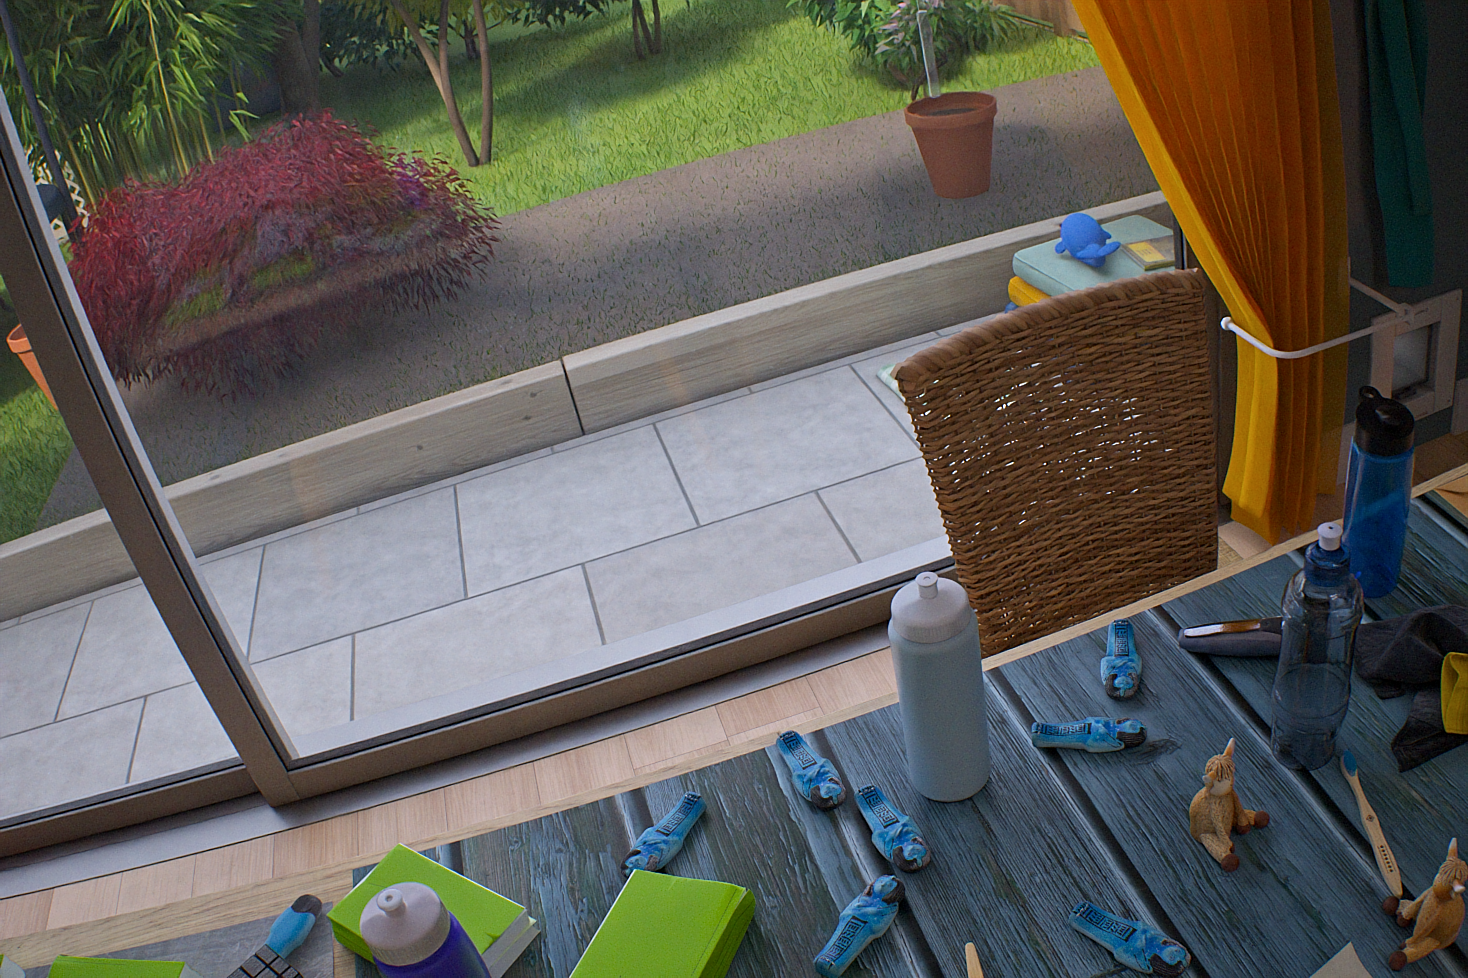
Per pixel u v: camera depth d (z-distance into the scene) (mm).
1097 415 1560
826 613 2459
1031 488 1557
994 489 1585
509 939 1030
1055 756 1122
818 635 2481
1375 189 2222
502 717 2389
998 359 1499
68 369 1845
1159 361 1554
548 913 1084
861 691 2351
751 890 1064
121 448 1946
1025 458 1544
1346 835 942
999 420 1519
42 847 2362
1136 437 1576
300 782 2350
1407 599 1171
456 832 1202
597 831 1167
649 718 2406
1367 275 2318
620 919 1013
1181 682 1163
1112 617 1276
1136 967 883
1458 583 1167
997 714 1190
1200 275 1532
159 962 1037
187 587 2100
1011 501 1551
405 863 1118
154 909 1164
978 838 1058
